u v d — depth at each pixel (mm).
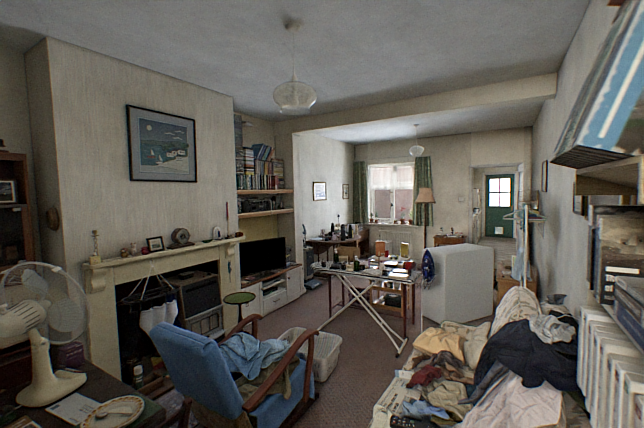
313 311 4025
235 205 3376
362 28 1977
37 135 2182
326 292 4765
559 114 2643
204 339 1524
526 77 2931
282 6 1722
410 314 3860
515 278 3412
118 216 2354
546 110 3505
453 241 5719
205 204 3037
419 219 6201
